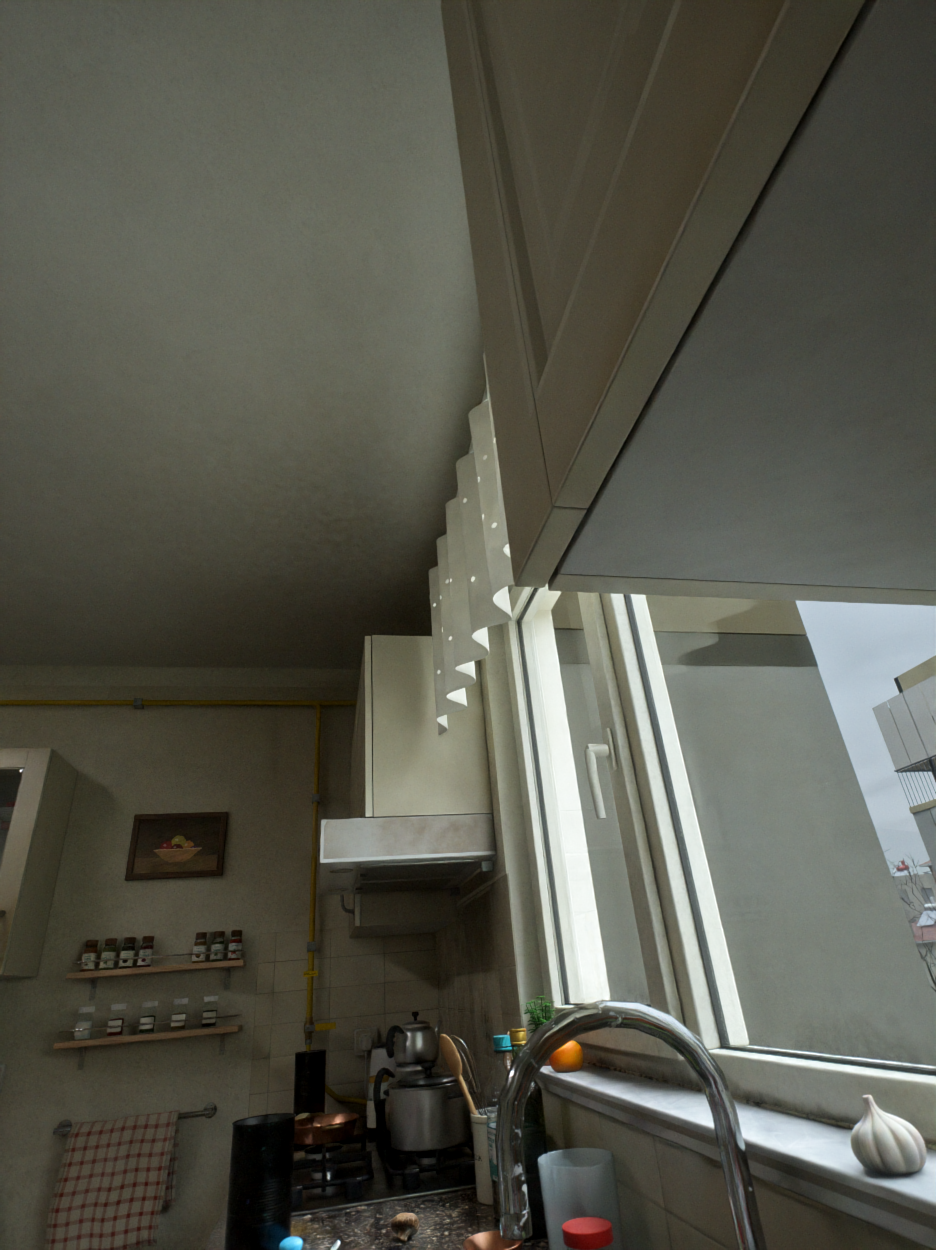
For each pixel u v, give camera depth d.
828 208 0.191
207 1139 2.171
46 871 2.339
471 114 0.516
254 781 2.736
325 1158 1.538
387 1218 1.233
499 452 0.403
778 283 0.211
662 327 0.223
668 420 0.261
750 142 0.175
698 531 0.329
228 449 1.789
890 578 0.387
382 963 2.513
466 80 0.540
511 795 1.699
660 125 0.209
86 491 1.888
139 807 2.603
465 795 1.747
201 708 2.835
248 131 1.140
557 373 0.301
